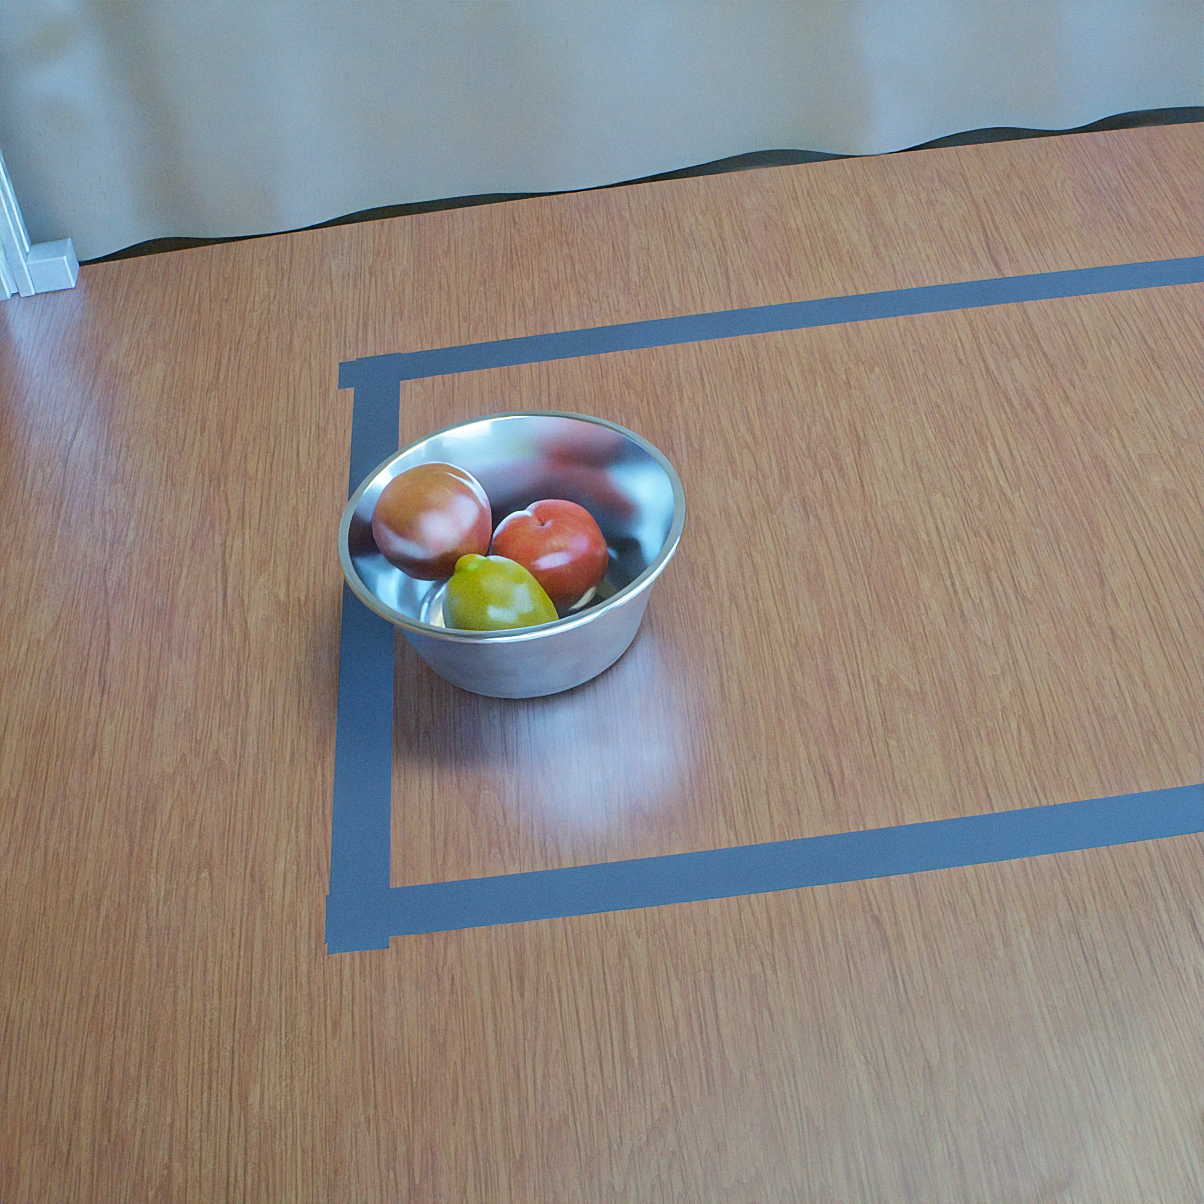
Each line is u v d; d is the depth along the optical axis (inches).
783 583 54.98
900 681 51.68
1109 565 54.04
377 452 61.46
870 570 54.97
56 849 50.53
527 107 69.55
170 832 50.57
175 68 67.31
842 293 65.13
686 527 57.19
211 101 68.30
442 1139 42.86
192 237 72.69
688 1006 44.82
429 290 68.00
